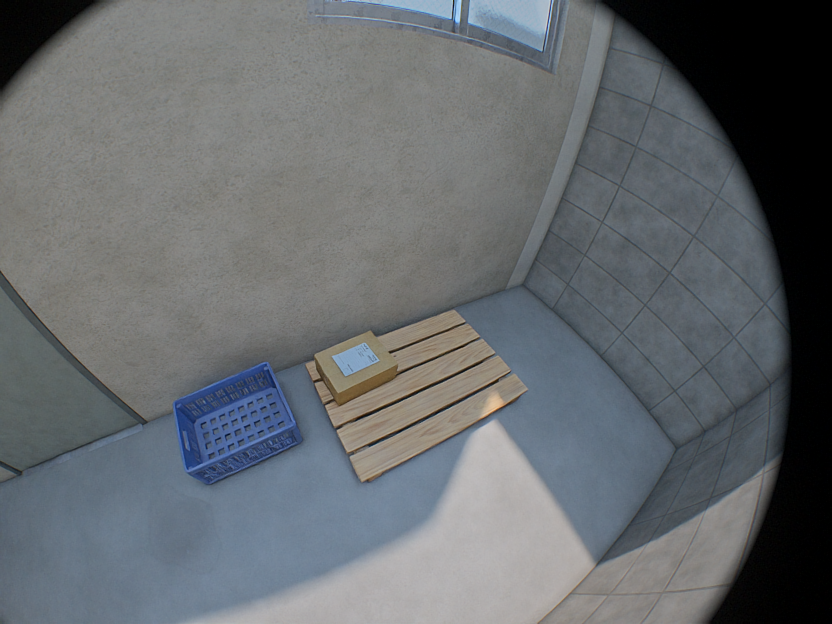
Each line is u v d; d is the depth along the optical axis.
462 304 1.474
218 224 0.661
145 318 0.750
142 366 0.866
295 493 0.918
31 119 0.250
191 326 0.854
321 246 0.855
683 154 0.495
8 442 0.730
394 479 0.942
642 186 0.727
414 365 1.162
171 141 0.460
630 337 1.048
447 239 1.058
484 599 0.683
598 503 0.817
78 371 0.744
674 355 0.843
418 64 0.510
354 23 0.403
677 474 0.708
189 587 0.710
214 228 0.664
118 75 0.298
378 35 0.428
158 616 0.634
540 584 0.684
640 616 0.319
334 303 1.069
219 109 0.455
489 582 0.714
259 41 0.369
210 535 0.821
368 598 0.713
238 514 0.870
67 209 0.432
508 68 0.557
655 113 0.505
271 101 0.487
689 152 0.468
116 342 0.751
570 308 1.343
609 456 0.924
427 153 0.737
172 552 0.774
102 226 0.510
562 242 1.237
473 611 0.664
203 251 0.696
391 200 0.826
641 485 0.825
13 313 0.495
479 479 0.926
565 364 1.223
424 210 0.906
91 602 0.613
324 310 1.074
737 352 0.543
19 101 0.206
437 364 1.154
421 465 0.969
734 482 0.355
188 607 0.669
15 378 0.609
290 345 1.136
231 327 0.935
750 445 0.372
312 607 0.697
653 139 0.577
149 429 1.057
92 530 0.780
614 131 0.710
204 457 0.980
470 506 0.871
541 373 1.195
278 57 0.412
